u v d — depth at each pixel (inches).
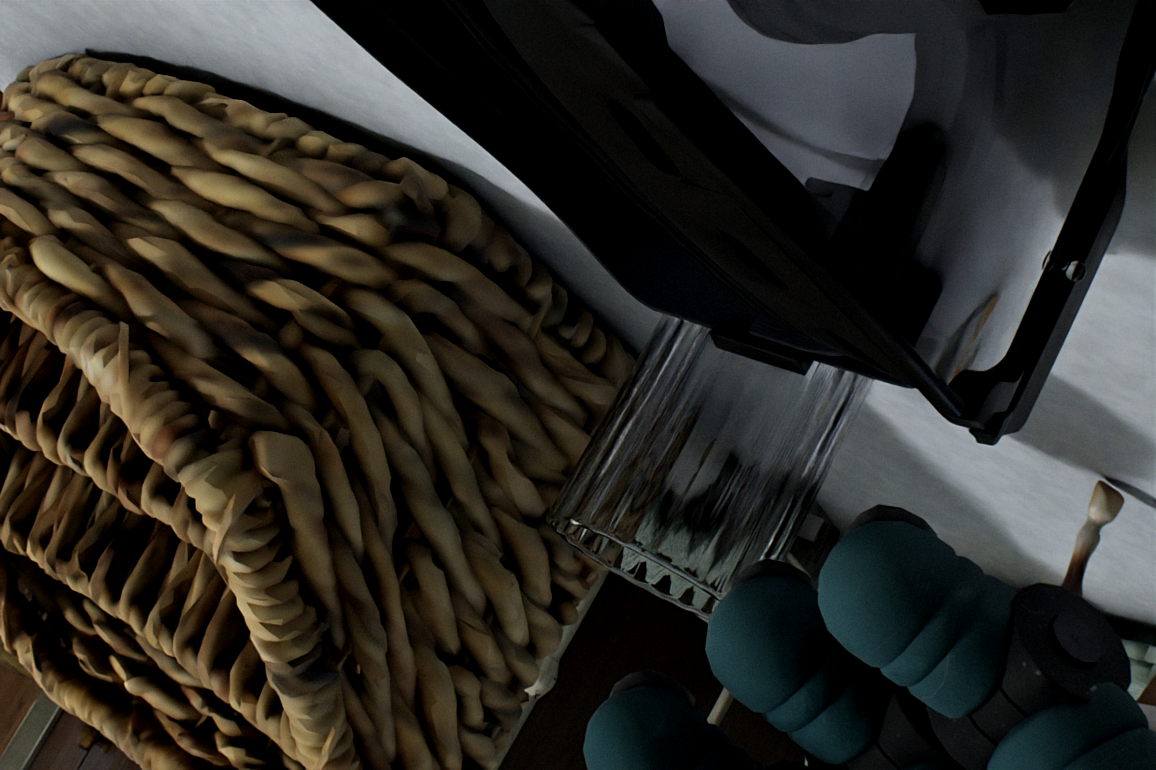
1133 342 14.81
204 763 27.10
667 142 7.52
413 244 20.83
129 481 22.86
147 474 22.58
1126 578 21.56
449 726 22.15
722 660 5.91
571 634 43.87
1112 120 10.59
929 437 21.01
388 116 20.77
